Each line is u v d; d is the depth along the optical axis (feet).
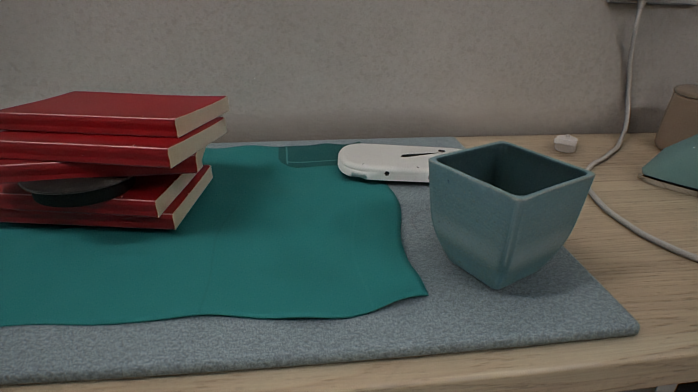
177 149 1.231
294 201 1.598
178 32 2.021
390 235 1.408
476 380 0.983
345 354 0.995
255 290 1.160
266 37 2.075
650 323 1.131
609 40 2.267
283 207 1.562
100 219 1.363
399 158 1.781
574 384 1.028
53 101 1.507
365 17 2.089
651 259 1.387
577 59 2.289
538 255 1.140
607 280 1.291
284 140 2.288
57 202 1.237
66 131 1.324
